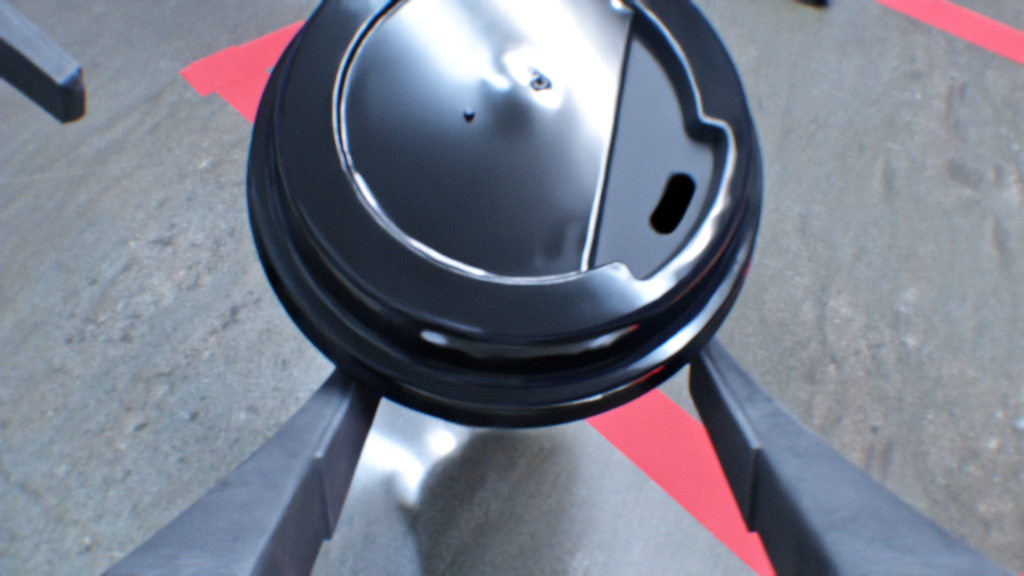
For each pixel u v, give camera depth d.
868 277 0.328
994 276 0.328
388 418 0.286
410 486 0.269
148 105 0.414
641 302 0.113
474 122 0.121
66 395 0.295
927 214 0.352
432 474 0.271
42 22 0.471
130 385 0.297
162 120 0.406
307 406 0.122
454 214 0.116
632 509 0.262
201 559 0.085
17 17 0.114
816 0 0.476
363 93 0.121
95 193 0.369
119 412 0.290
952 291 0.323
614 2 0.131
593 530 0.257
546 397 0.121
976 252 0.337
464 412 0.125
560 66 0.126
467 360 0.117
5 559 0.253
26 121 0.407
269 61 0.439
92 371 0.302
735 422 0.115
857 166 0.375
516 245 0.115
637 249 0.120
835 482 0.096
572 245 0.116
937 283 0.326
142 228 0.353
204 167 0.380
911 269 0.331
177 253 0.343
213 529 0.091
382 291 0.110
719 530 0.257
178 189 0.370
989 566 0.080
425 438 0.281
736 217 0.120
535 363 0.116
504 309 0.111
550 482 0.269
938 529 0.086
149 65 0.439
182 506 0.265
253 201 0.127
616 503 0.263
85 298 0.326
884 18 0.461
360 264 0.111
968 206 0.356
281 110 0.118
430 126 0.121
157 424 0.286
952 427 0.281
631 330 0.115
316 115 0.118
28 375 0.301
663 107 0.129
